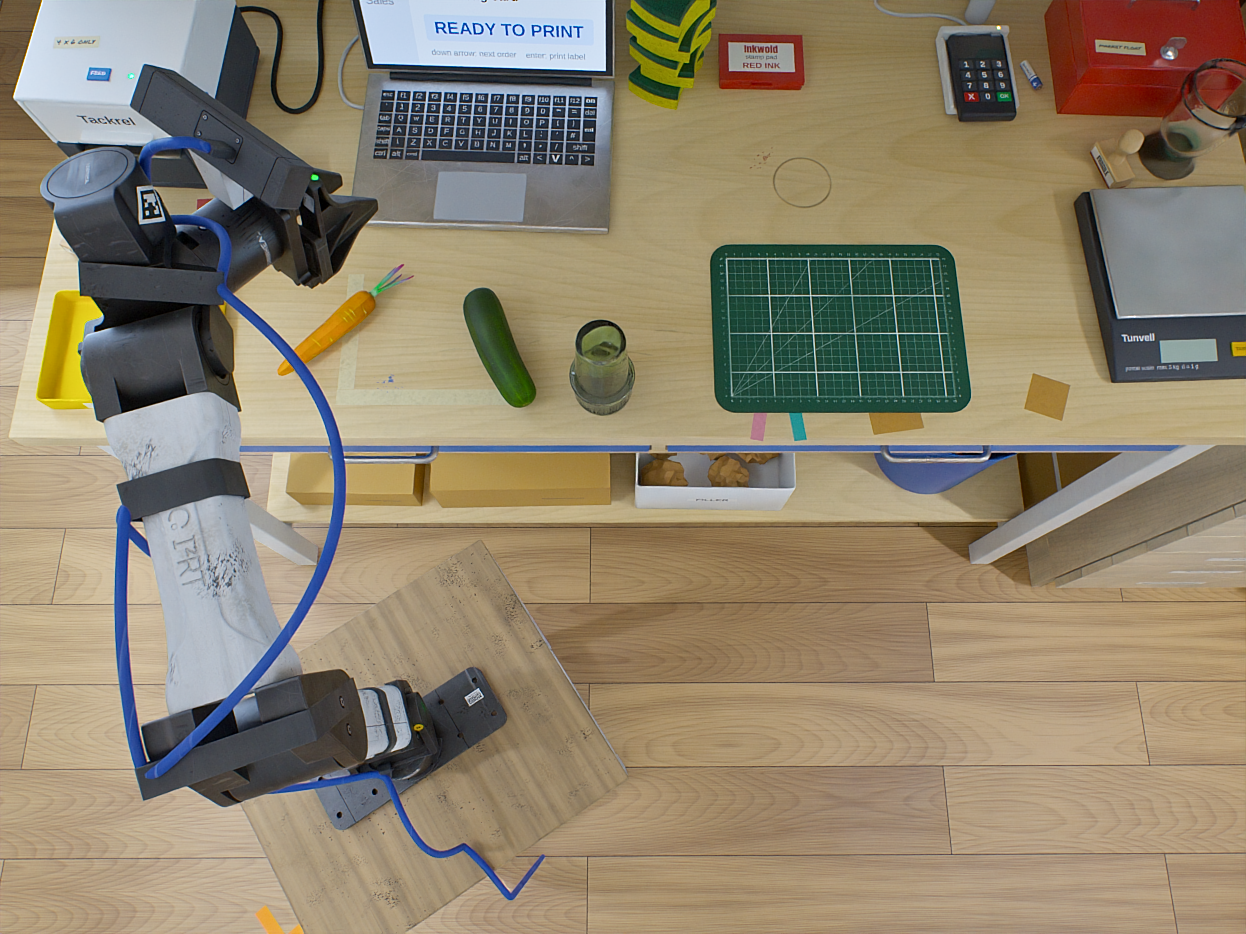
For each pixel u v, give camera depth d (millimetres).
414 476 1696
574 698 981
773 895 1745
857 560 1941
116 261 561
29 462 1991
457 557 1025
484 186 1153
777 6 1258
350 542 1944
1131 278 1091
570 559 1937
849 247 1142
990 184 1175
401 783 944
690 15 1080
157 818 1777
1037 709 1852
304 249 689
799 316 1113
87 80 1014
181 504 542
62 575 1918
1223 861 1770
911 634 1895
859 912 1738
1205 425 1078
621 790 1799
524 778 956
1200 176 1181
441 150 1167
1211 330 1084
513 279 1129
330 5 1252
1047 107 1211
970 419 1078
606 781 956
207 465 550
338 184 756
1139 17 1147
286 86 1211
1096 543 1664
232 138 574
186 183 1148
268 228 649
